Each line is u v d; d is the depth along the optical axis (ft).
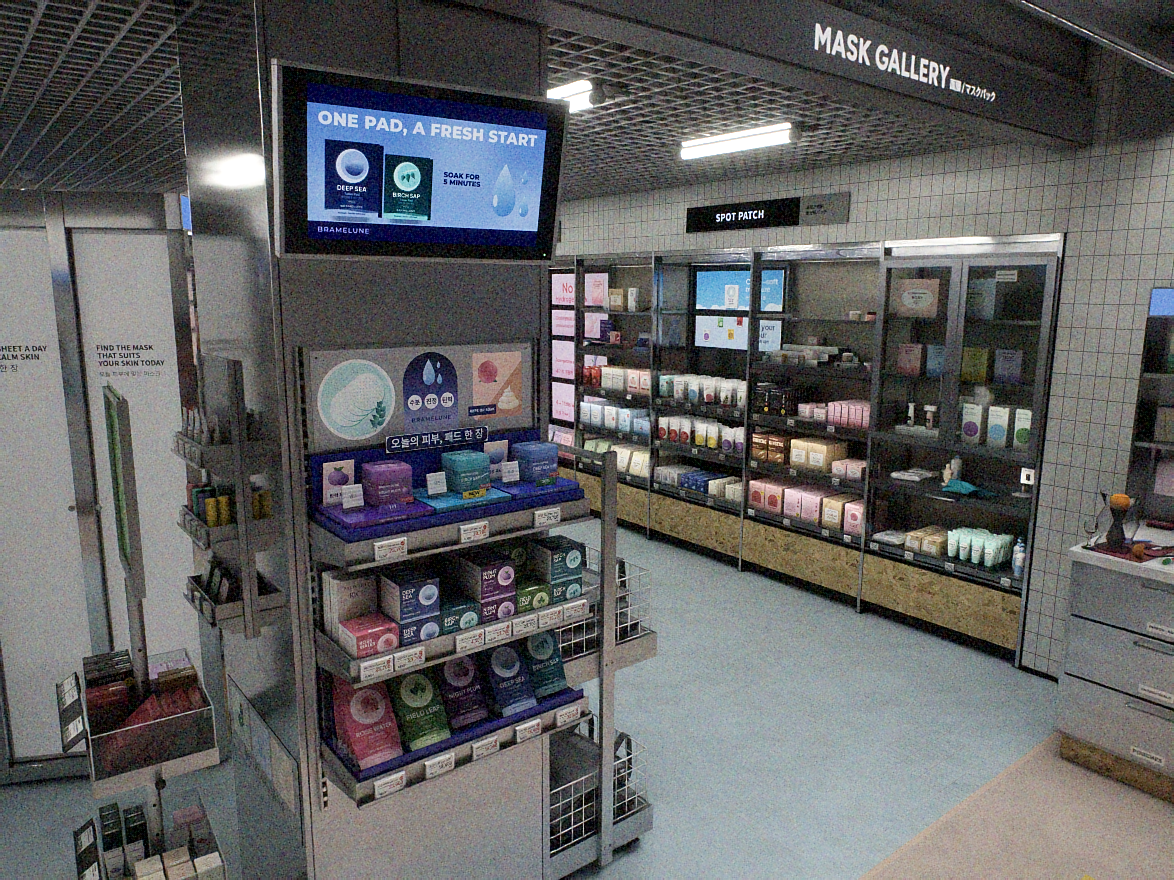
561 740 9.401
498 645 6.763
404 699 6.156
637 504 20.371
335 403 5.927
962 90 9.521
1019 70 10.349
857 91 8.612
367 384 6.058
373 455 6.092
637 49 8.207
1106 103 11.546
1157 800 9.934
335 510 5.731
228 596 6.804
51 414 9.546
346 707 5.921
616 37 6.825
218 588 7.021
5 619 9.824
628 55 8.172
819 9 7.790
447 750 6.117
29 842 9.047
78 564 9.894
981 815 9.626
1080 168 11.889
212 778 10.248
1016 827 9.415
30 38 7.741
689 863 8.787
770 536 17.149
